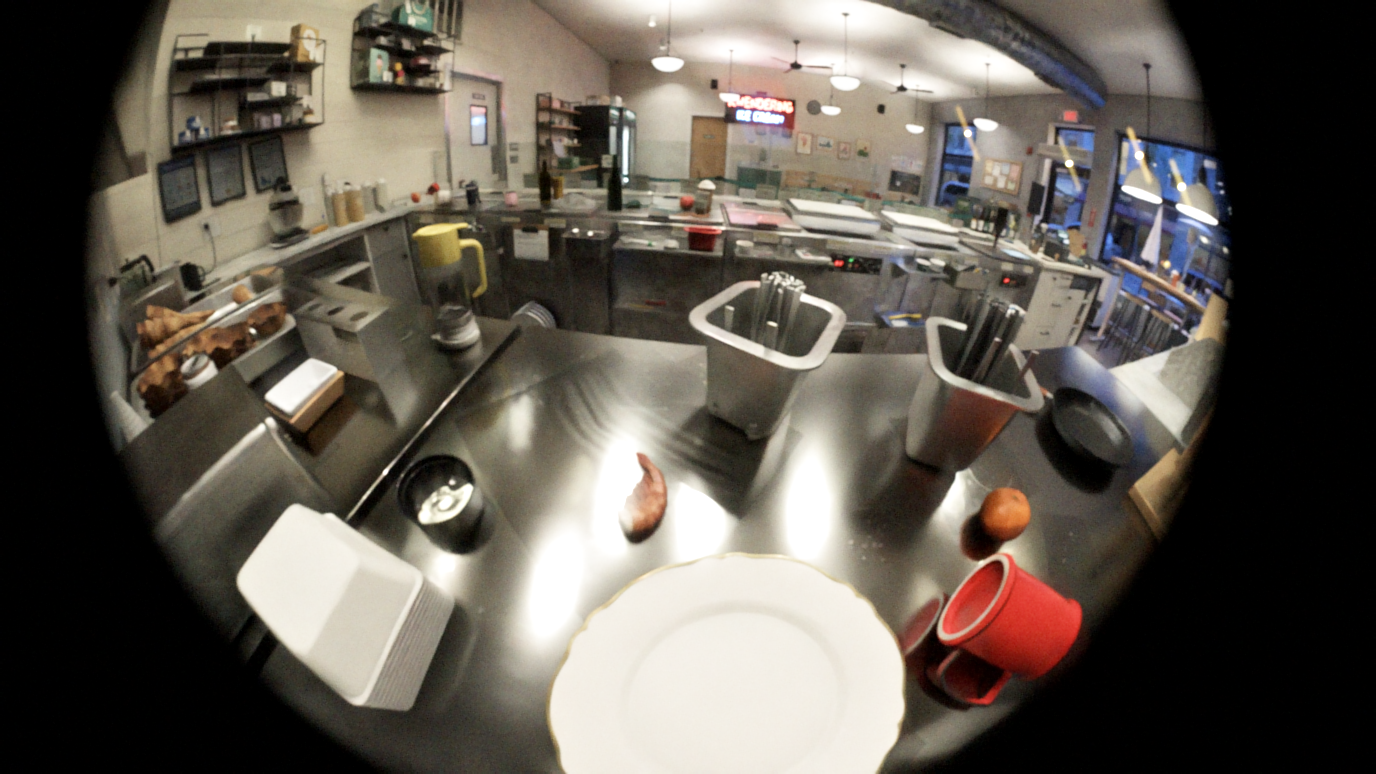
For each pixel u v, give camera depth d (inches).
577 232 59.93
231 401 4.93
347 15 46.11
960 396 9.39
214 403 4.32
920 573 6.36
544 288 72.01
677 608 6.68
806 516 10.14
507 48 125.62
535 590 7.18
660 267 66.27
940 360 10.50
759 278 64.14
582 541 9.33
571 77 202.94
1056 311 53.49
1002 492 6.96
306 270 51.95
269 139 36.40
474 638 4.94
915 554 7.20
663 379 18.86
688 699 3.87
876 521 9.19
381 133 71.85
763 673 4.45
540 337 22.31
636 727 2.97
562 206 71.67
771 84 268.78
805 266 61.85
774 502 10.99
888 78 211.96
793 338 16.80
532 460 12.69
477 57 107.21
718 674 4.61
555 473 12.20
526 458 12.74
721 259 63.88
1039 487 7.04
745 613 6.54
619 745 2.29
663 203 77.92
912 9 72.13
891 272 59.29
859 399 16.52
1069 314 52.47
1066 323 53.62
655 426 15.34
